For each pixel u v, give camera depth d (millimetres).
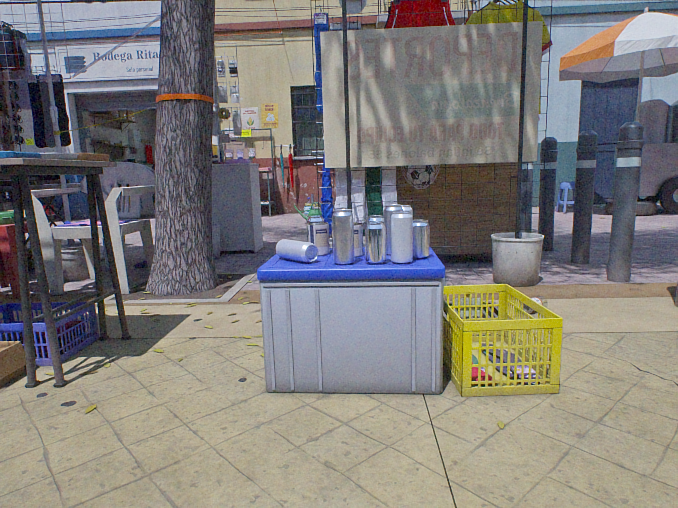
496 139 2812
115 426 1303
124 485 1050
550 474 1041
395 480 1037
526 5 2530
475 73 2751
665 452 1107
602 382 1474
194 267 2811
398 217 1378
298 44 7834
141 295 2776
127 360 1779
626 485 997
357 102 2815
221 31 7825
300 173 8216
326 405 1384
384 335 1406
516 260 2663
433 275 1356
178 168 2716
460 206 3304
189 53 2642
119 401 1450
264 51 7882
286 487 1026
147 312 2406
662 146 6228
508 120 2789
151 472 1093
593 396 1386
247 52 7898
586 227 3218
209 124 2833
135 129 10909
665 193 6257
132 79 8074
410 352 1409
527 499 965
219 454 1156
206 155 2818
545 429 1220
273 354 1445
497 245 2729
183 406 1406
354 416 1316
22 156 1464
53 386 1572
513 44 2713
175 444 1206
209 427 1283
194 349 1871
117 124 10099
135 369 1692
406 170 3049
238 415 1342
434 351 1399
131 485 1049
